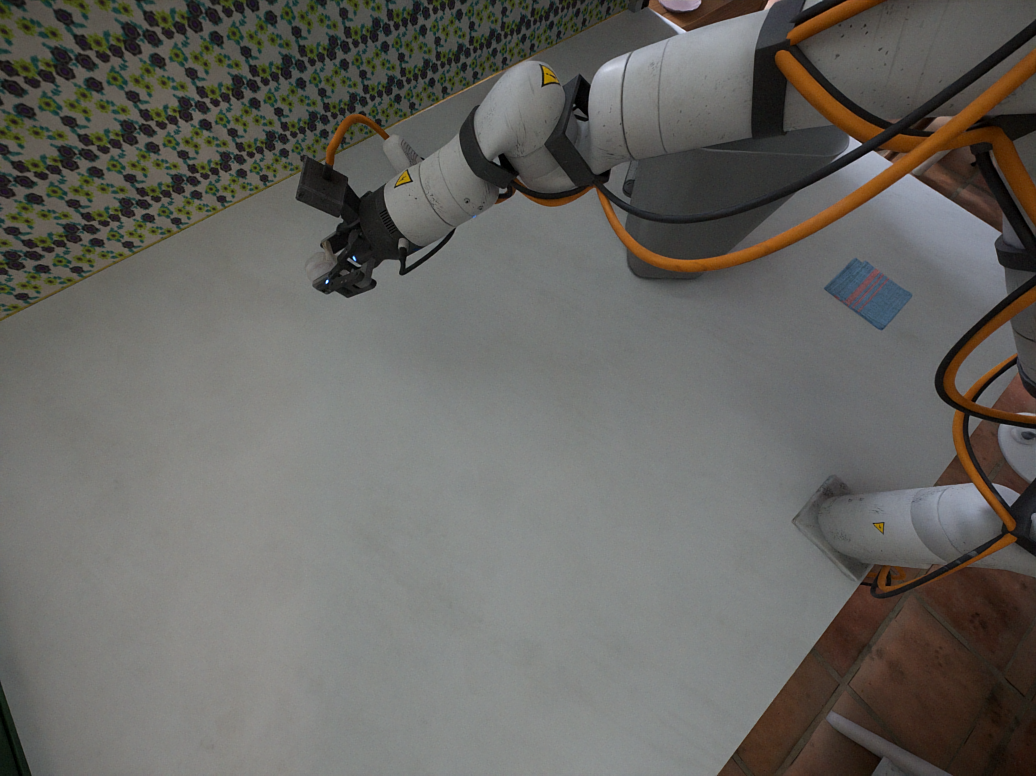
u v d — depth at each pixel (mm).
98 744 471
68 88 532
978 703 1163
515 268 745
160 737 476
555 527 578
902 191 851
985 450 1451
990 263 786
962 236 810
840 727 1085
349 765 472
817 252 782
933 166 1994
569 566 559
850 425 651
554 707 499
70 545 549
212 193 740
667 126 263
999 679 1188
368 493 587
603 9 1019
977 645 1218
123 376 641
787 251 781
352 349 672
